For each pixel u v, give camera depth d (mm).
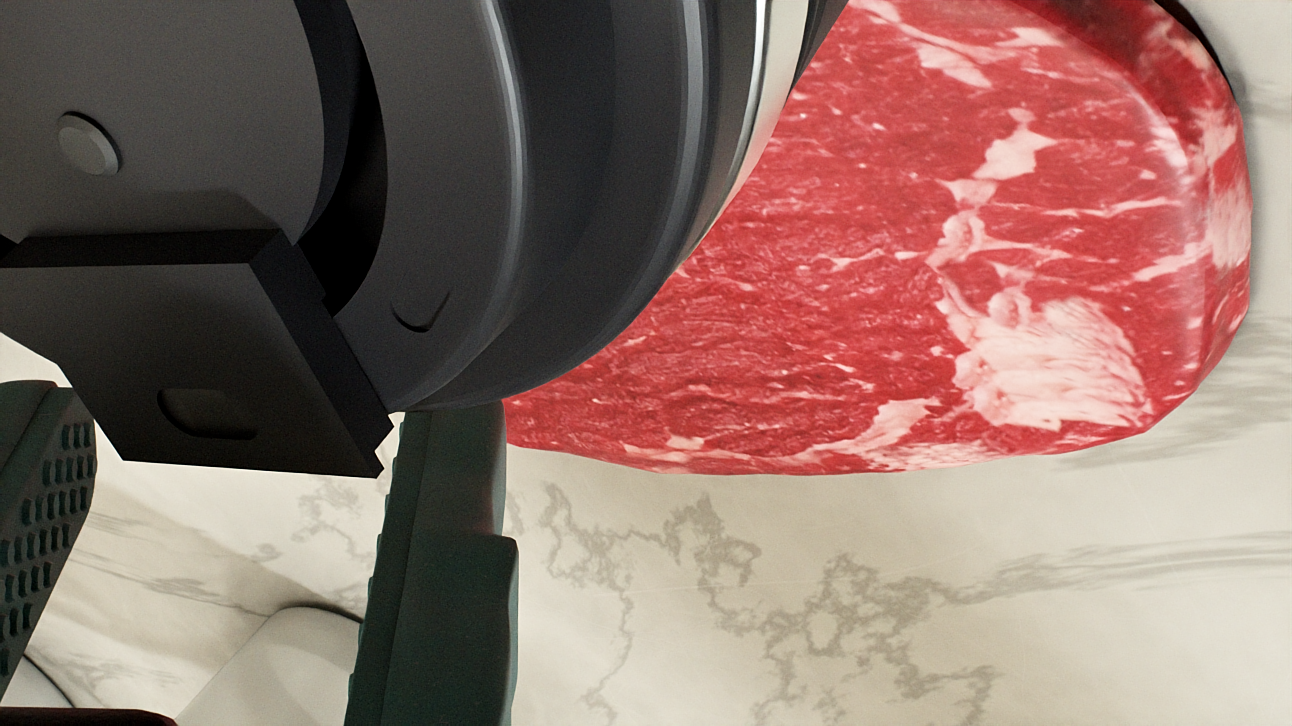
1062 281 311
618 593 466
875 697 444
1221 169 291
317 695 517
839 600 426
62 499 220
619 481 436
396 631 183
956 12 287
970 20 286
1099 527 371
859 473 394
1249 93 292
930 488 387
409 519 203
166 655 615
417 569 193
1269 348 323
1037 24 282
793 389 361
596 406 394
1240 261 304
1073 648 399
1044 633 400
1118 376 320
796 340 349
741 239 340
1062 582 387
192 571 567
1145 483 357
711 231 342
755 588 438
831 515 408
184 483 534
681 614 459
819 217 326
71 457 224
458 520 202
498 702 174
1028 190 301
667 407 383
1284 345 321
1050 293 314
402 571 194
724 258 346
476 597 189
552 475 447
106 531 576
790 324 347
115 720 118
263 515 524
